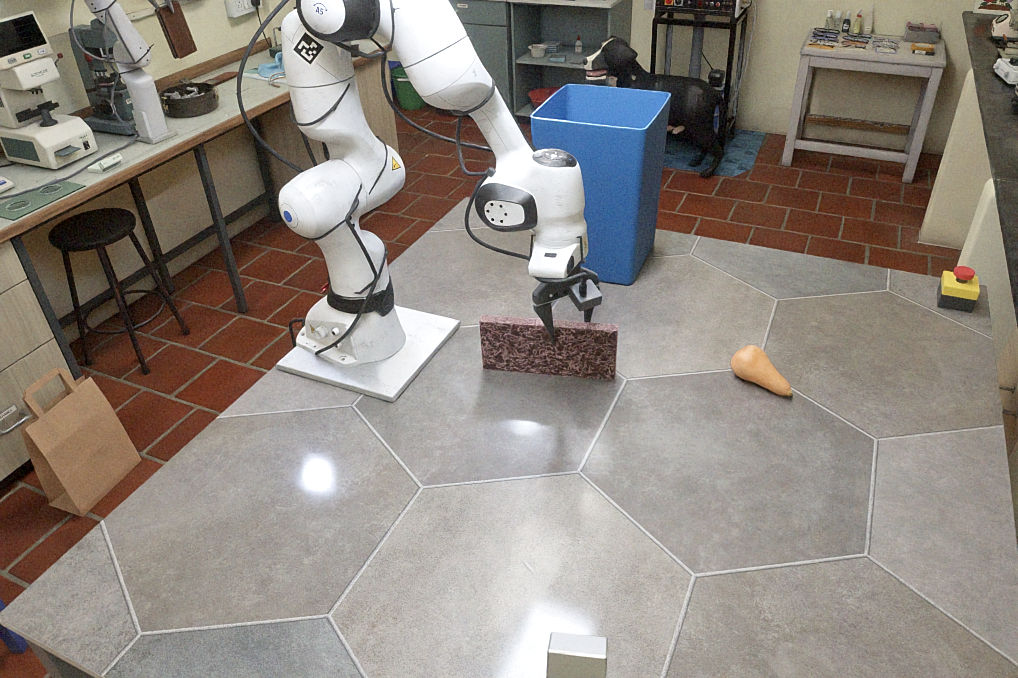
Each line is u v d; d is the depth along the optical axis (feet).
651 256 5.888
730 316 5.174
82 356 9.789
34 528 7.383
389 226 12.539
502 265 5.847
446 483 3.983
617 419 4.352
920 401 4.386
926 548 3.525
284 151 12.007
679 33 15.192
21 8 8.440
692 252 5.919
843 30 13.733
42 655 3.522
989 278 7.489
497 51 15.467
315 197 4.037
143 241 10.762
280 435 4.331
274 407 4.538
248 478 4.057
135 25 9.853
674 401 4.464
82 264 9.927
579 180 3.903
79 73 9.282
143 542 3.712
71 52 9.121
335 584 3.480
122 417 8.743
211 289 11.066
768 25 14.412
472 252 6.033
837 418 4.292
